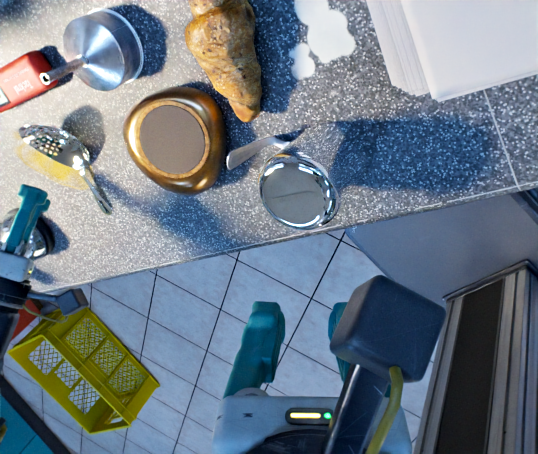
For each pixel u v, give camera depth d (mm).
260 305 283
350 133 495
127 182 660
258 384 246
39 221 767
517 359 992
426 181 496
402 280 1376
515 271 1210
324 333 1976
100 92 597
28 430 3402
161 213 666
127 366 2573
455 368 1109
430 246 1286
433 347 148
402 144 485
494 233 1199
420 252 1307
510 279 1206
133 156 568
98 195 686
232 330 2189
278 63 491
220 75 476
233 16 445
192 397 2610
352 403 163
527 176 455
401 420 200
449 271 1303
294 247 1802
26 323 2596
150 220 681
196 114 528
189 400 2637
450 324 1250
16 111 670
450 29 400
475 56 404
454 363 1125
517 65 396
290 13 461
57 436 3601
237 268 1973
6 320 576
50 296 600
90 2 537
